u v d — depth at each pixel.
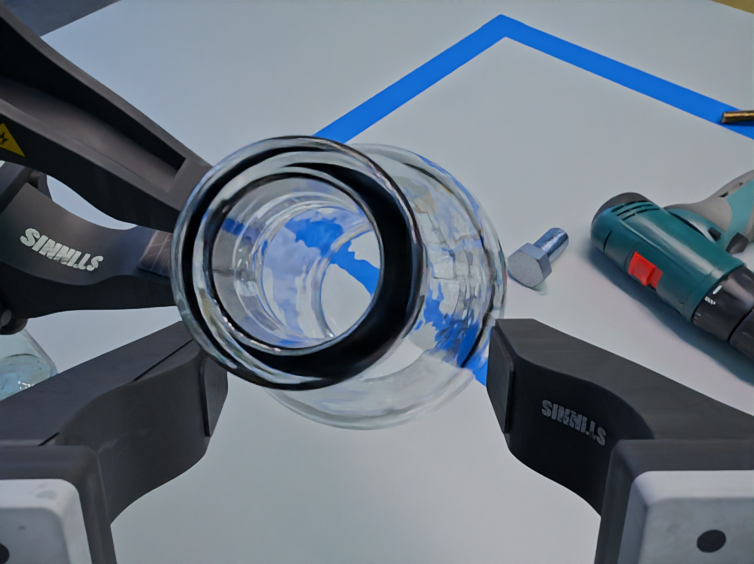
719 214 0.459
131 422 0.110
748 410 0.411
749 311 0.408
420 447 0.411
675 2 0.720
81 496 0.067
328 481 0.402
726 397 0.418
